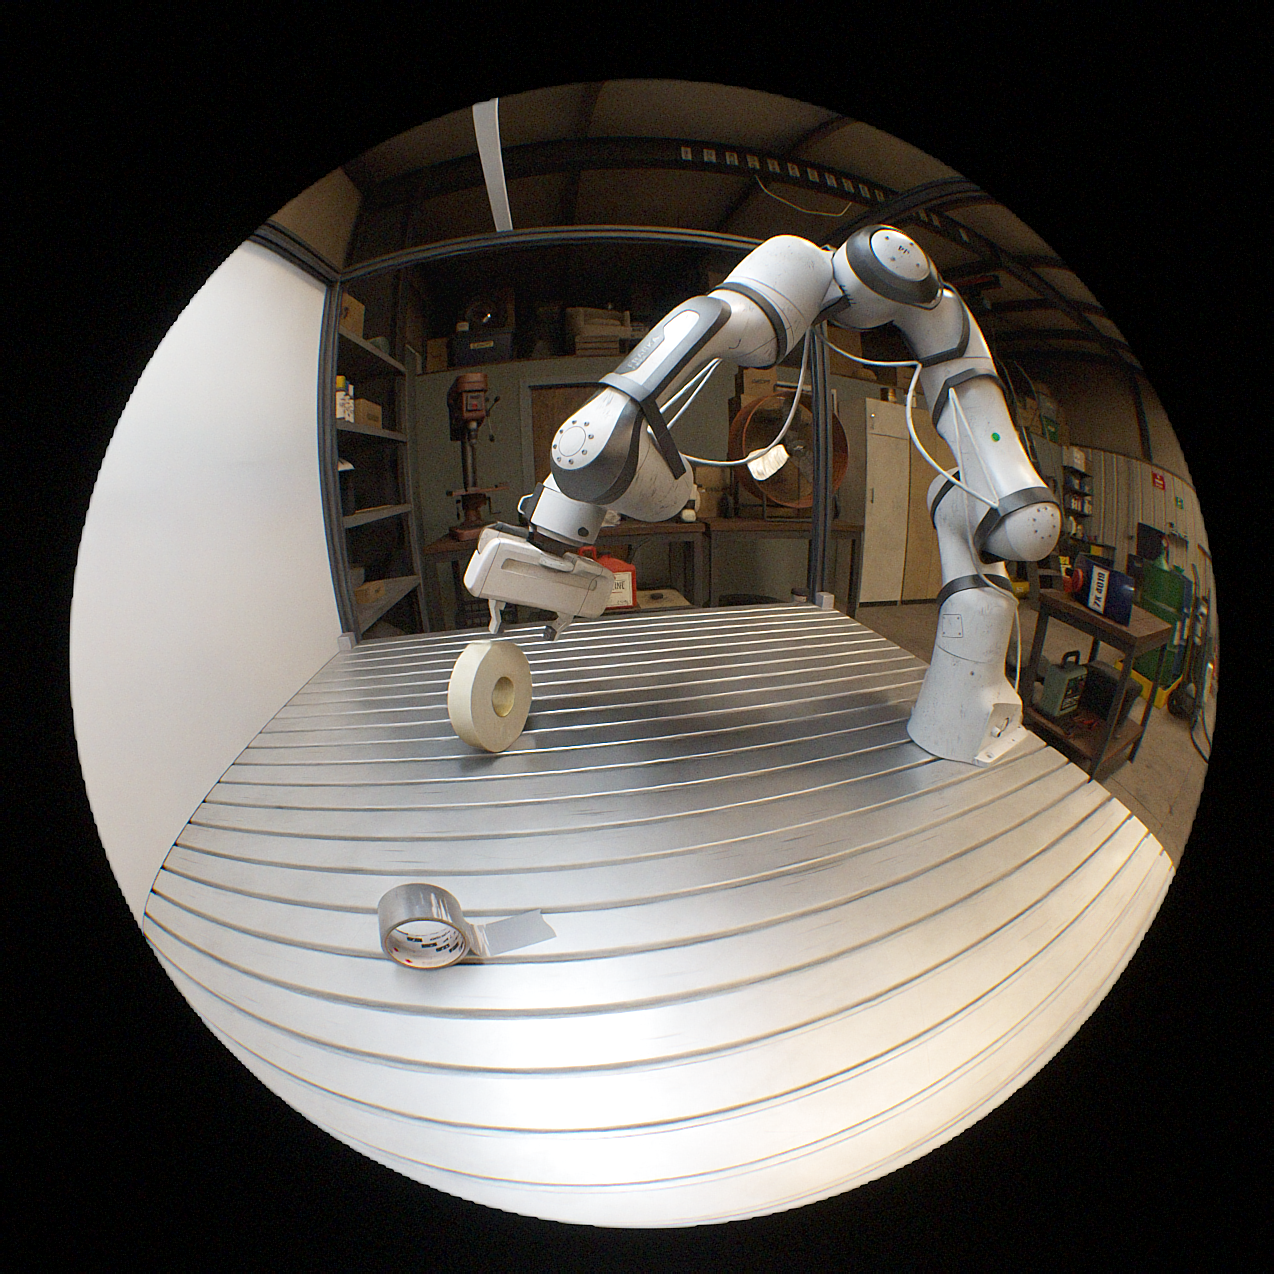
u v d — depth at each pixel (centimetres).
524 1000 28.4
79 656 17.2
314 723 68.5
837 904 37.0
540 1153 15.5
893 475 365.6
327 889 36.2
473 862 42.8
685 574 302.2
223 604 55.7
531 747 63.5
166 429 32.5
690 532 237.6
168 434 33.5
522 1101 19.8
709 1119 19.3
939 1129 11.5
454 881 40.1
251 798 47.5
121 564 28.0
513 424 345.8
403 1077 19.5
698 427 372.5
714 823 48.3
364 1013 24.2
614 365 341.4
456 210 221.7
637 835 47.1
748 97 85.5
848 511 400.6
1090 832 34.5
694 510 247.9
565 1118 18.8
